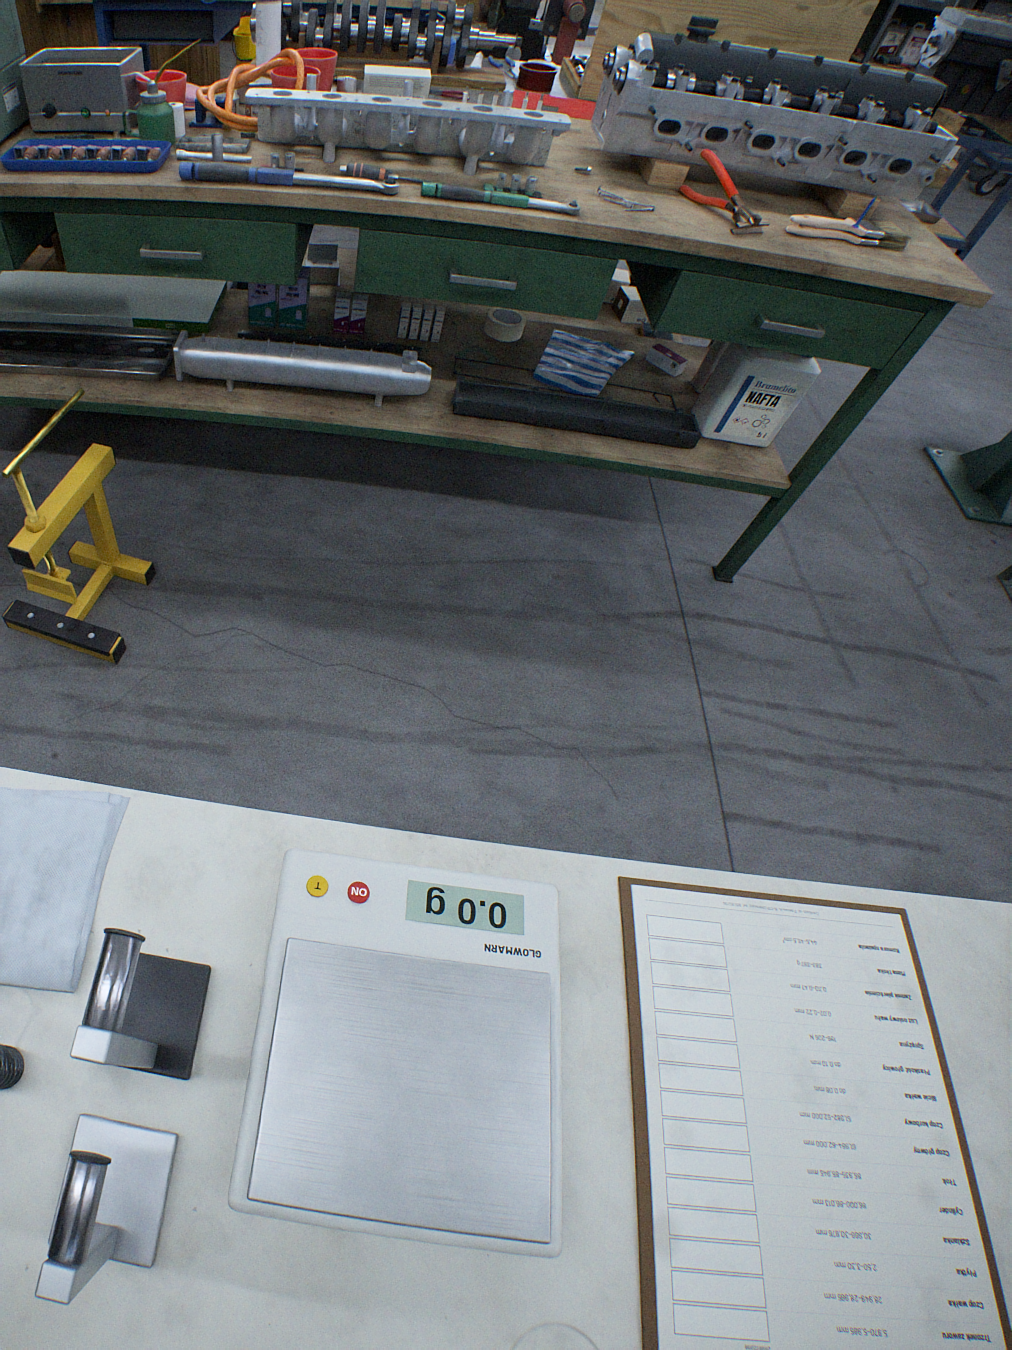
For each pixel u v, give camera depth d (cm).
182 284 188.7
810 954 41.6
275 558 181.5
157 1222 33.7
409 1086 34.8
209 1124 37.2
